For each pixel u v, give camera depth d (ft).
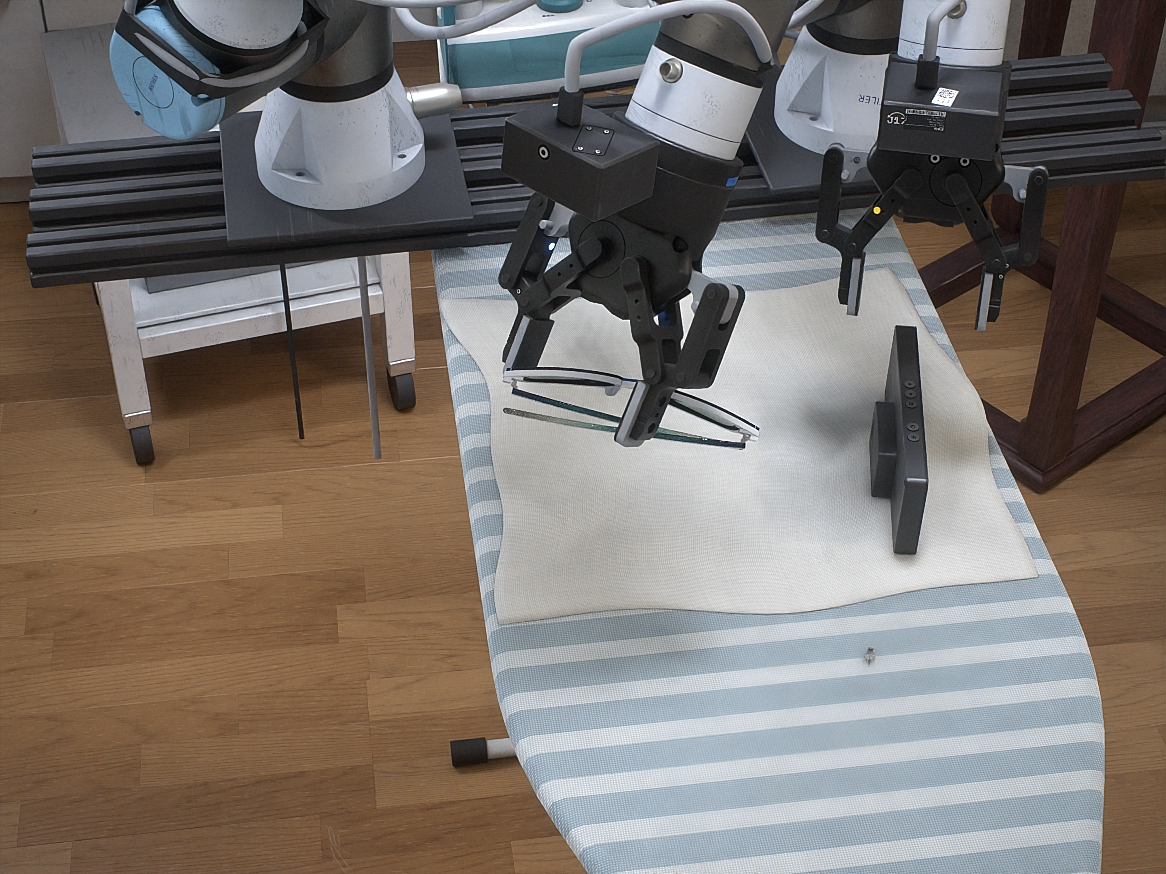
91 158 5.134
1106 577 8.355
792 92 5.122
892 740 3.768
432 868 7.202
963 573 4.110
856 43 4.964
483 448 4.415
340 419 9.140
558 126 3.319
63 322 9.700
